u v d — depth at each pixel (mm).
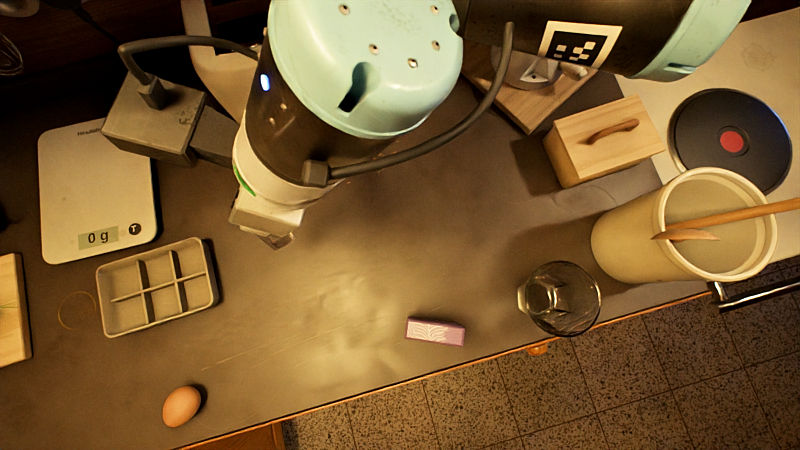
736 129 589
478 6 159
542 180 574
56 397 521
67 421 514
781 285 610
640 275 476
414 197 572
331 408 1368
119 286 546
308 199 216
